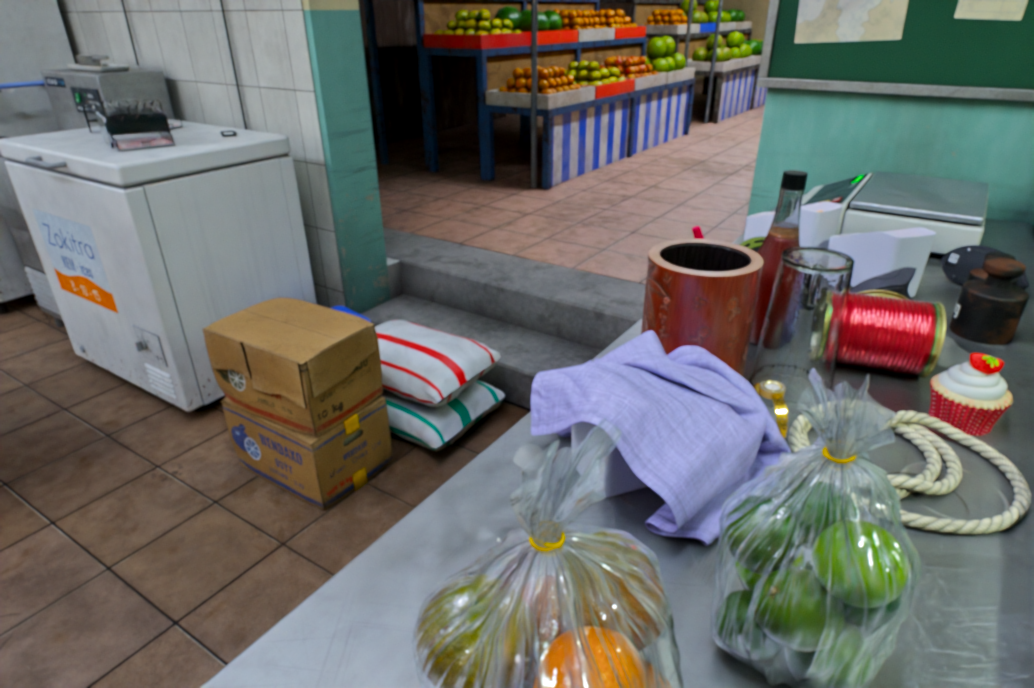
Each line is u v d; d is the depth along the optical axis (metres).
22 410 2.298
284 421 1.761
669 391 0.568
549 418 0.560
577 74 4.262
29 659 1.411
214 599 1.553
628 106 4.527
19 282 3.017
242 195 2.143
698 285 0.620
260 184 2.188
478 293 2.605
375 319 2.605
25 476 1.969
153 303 2.006
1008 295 0.789
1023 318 0.881
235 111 2.526
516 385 2.270
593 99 4.065
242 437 1.921
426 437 1.982
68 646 1.440
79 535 1.746
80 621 1.499
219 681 0.409
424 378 1.951
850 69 1.343
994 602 0.460
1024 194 1.276
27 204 2.248
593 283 2.535
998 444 0.627
